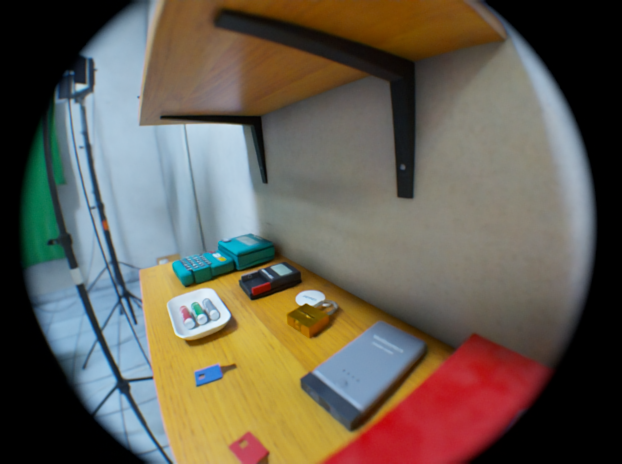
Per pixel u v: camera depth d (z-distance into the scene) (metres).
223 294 0.434
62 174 1.742
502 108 0.193
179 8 0.127
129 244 2.329
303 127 0.427
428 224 0.278
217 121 0.490
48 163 0.583
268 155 0.550
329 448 0.181
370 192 0.337
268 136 0.532
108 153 2.082
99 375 1.211
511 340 0.222
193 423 0.204
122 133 2.115
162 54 0.187
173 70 0.226
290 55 0.221
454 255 0.260
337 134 0.364
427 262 0.289
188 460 0.169
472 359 0.165
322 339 0.312
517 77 0.176
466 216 0.241
